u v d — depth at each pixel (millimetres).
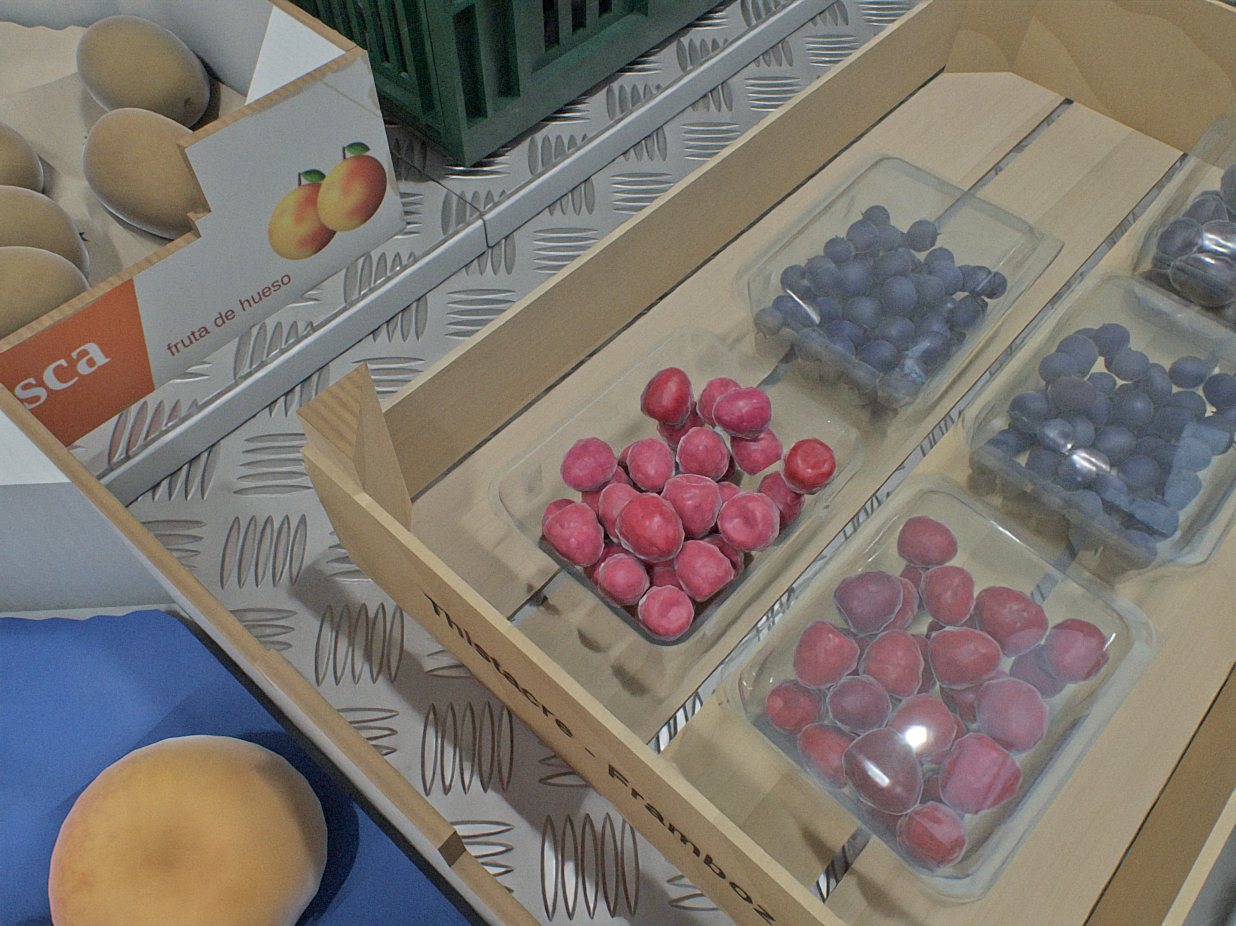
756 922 297
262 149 380
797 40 608
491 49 460
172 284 386
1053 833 335
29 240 388
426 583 321
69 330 363
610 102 529
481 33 438
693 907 323
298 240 422
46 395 372
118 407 402
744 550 360
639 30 527
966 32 563
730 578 348
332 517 363
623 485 366
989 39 567
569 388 442
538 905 323
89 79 468
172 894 257
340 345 451
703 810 261
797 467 366
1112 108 558
